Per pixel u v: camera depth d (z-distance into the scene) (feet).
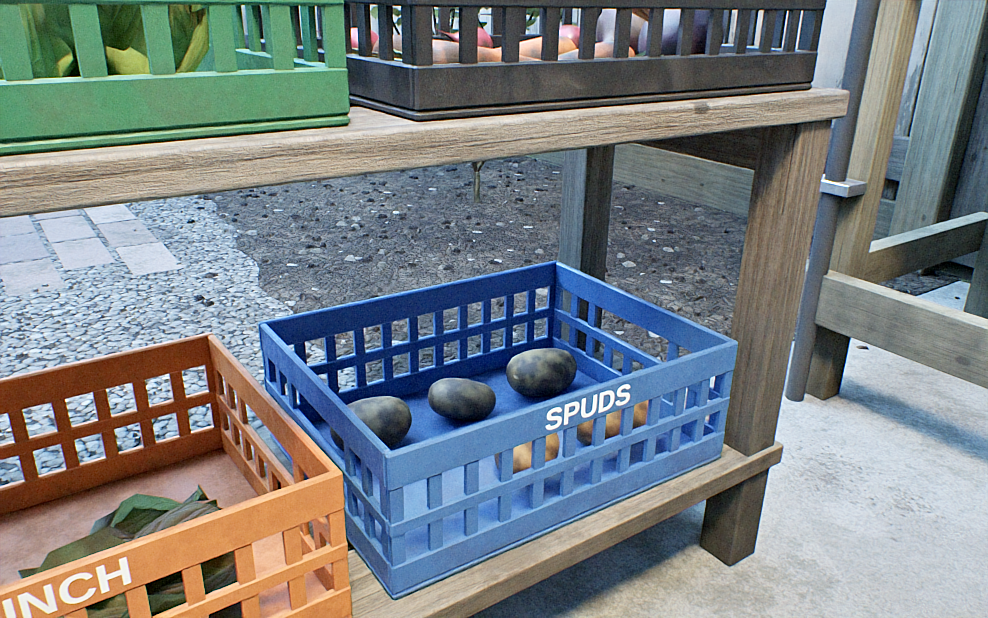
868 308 3.227
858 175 3.246
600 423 1.998
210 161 1.156
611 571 2.522
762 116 1.864
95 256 5.330
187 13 1.325
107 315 4.392
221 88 1.192
